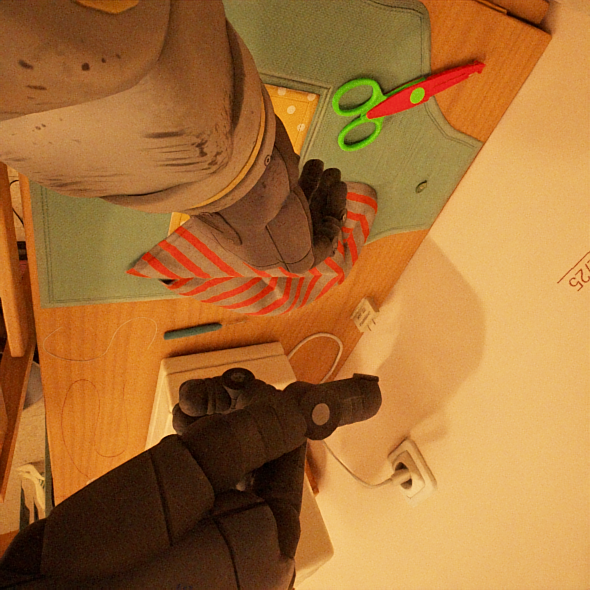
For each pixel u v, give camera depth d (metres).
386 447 0.713
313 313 0.633
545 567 0.478
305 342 0.685
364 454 0.767
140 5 0.069
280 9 0.314
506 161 0.502
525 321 0.489
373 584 0.757
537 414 0.480
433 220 0.588
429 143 0.479
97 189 0.115
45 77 0.053
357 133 0.426
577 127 0.432
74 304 0.430
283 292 0.511
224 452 0.118
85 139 0.097
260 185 0.153
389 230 0.563
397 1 0.346
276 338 0.639
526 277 0.486
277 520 0.120
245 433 0.124
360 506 0.784
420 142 0.472
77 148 0.099
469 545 0.569
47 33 0.050
